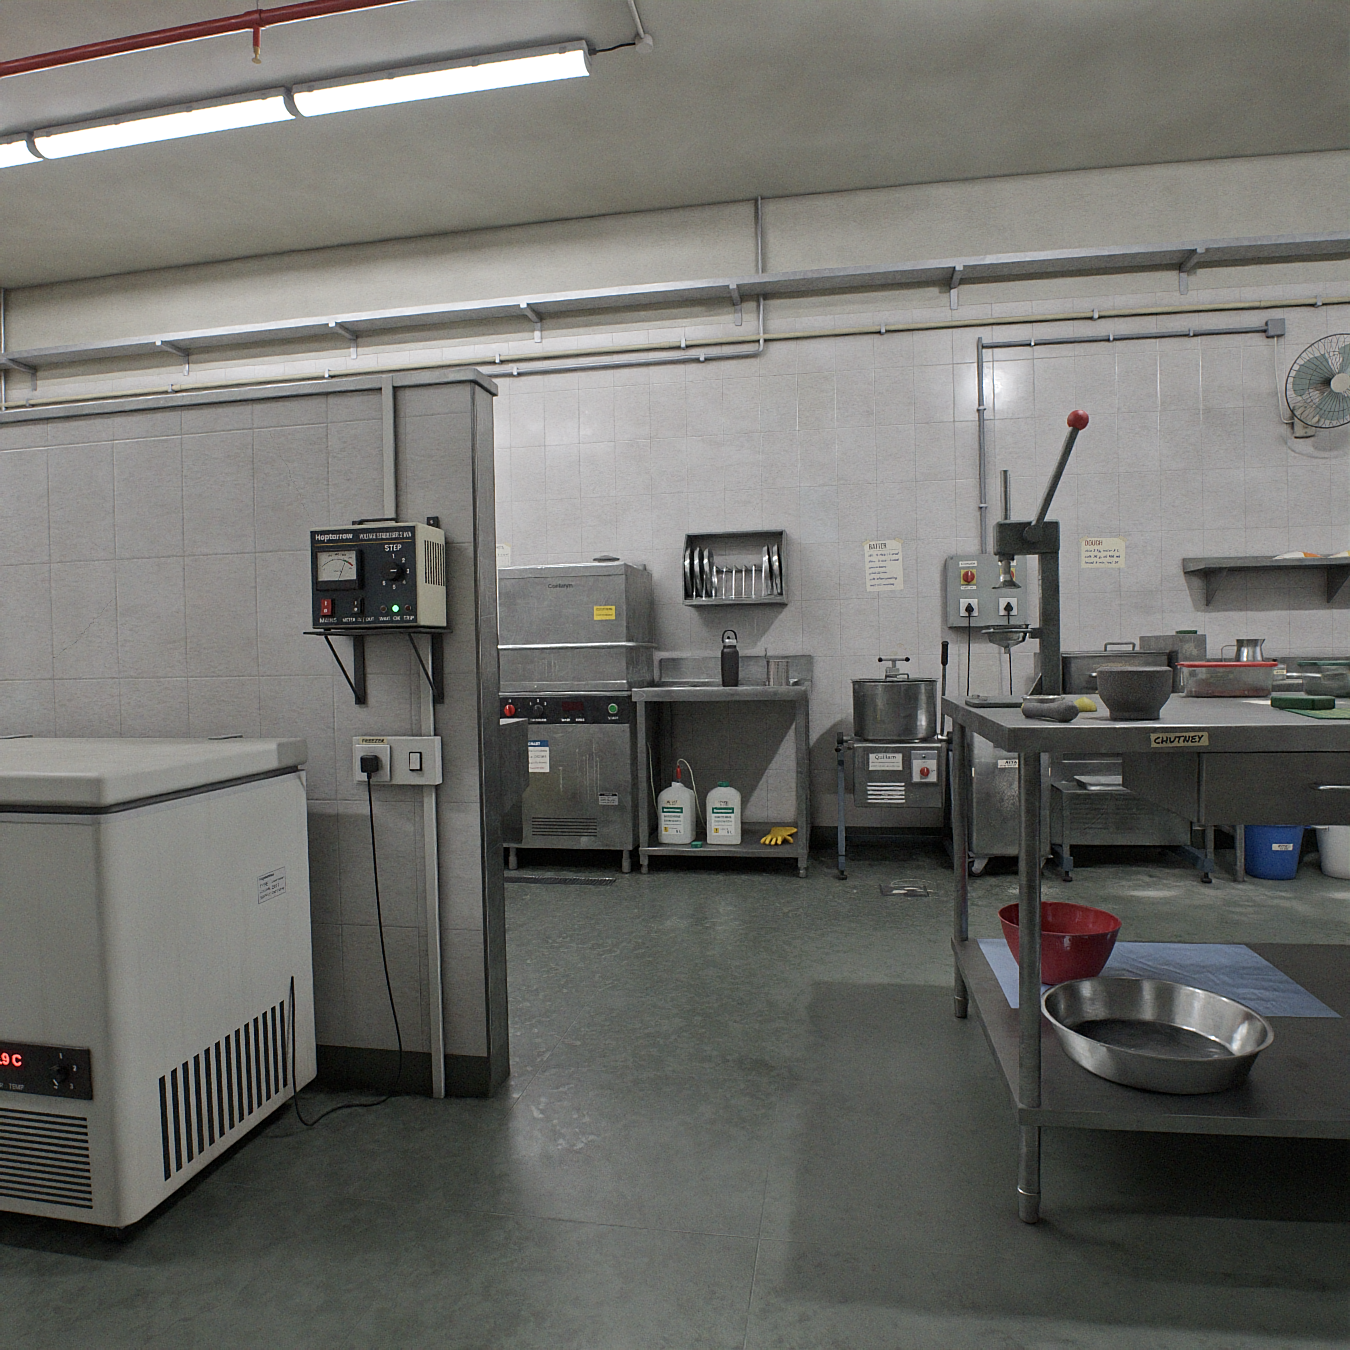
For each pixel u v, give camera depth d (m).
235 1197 1.708
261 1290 1.447
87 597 2.259
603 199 4.744
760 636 4.833
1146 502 4.482
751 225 4.789
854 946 3.140
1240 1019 1.770
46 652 2.285
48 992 1.500
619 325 4.926
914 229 4.644
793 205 4.749
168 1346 1.320
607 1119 1.996
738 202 4.798
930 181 4.605
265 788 1.895
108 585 2.247
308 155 4.232
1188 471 4.444
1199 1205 1.619
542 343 5.004
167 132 3.834
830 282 4.597
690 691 4.148
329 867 2.158
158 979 1.577
